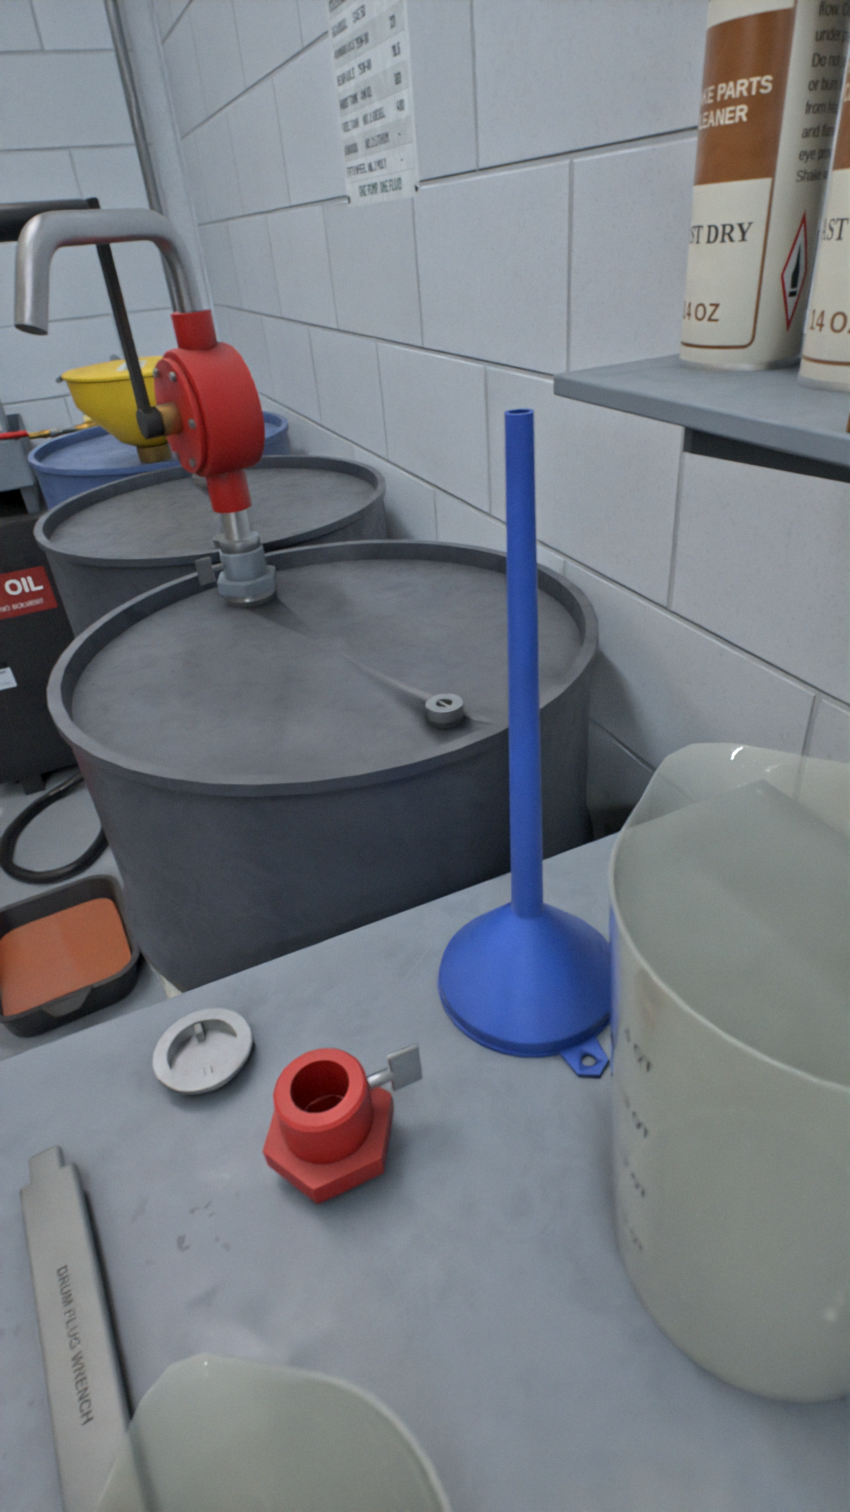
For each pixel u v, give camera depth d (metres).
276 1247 0.451
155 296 2.480
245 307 2.134
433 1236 0.449
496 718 0.747
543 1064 0.535
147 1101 0.534
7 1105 0.540
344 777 0.647
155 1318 0.426
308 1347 0.409
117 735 0.774
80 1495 0.351
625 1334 0.403
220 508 0.961
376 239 1.261
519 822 0.504
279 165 1.575
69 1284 0.423
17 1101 0.542
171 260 0.829
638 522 0.858
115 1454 0.362
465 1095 0.520
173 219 2.402
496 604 0.966
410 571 1.079
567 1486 0.357
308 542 1.203
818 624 0.675
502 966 0.547
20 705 2.360
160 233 0.798
